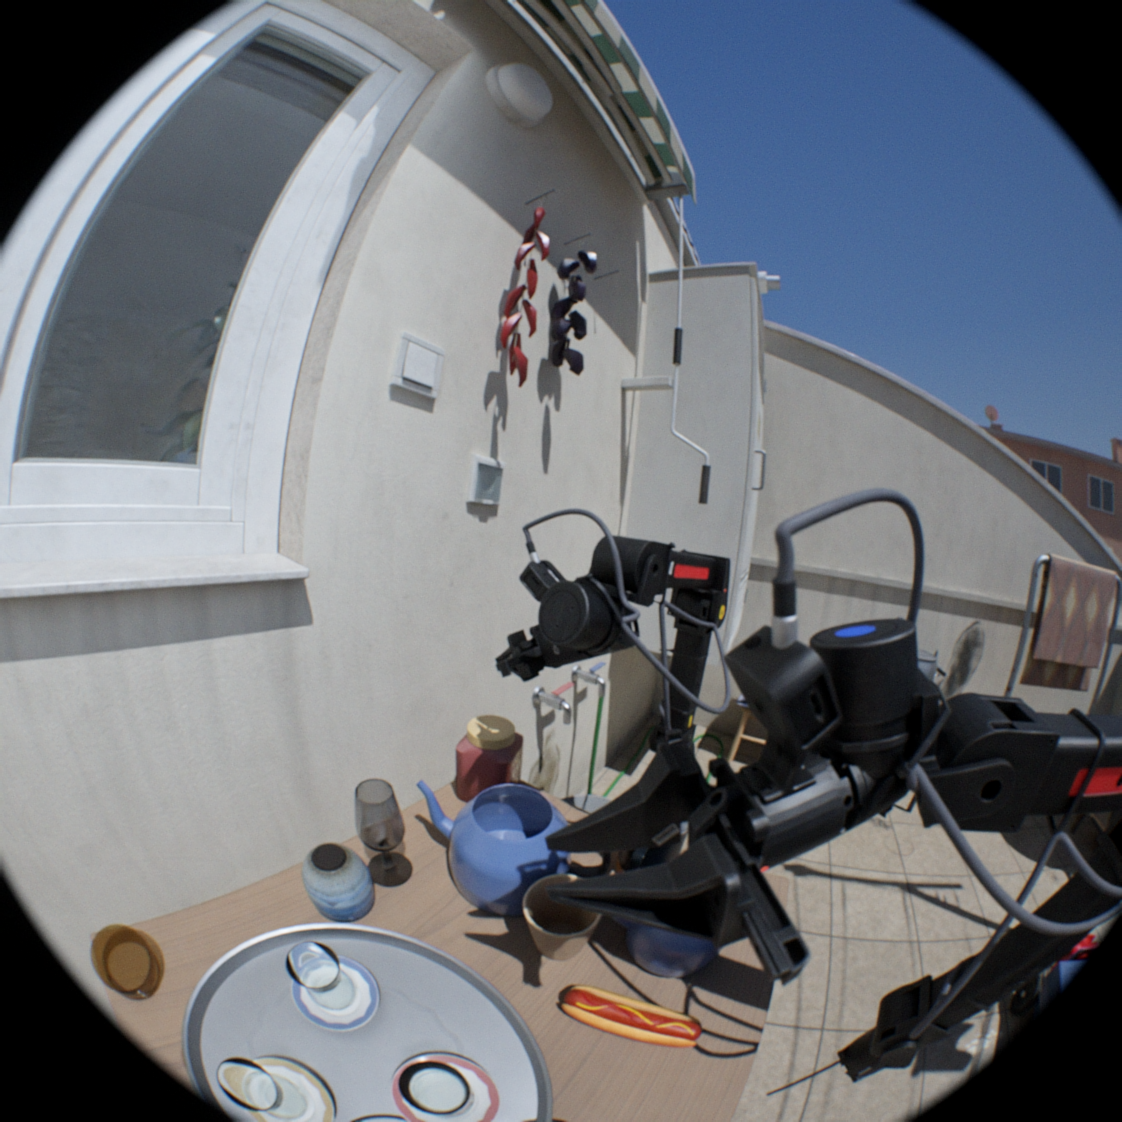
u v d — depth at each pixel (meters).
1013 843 0.514
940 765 0.112
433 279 0.455
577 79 0.501
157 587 0.212
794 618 0.131
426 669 0.585
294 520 0.397
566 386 0.822
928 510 1.285
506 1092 0.097
